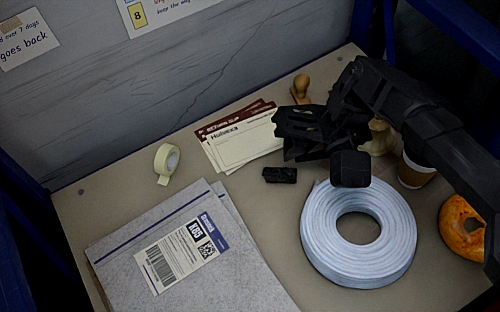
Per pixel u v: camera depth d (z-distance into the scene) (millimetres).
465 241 617
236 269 635
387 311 608
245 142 764
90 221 710
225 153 756
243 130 778
